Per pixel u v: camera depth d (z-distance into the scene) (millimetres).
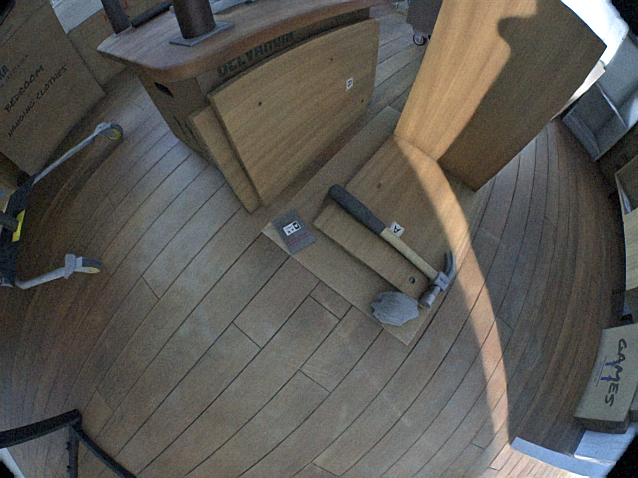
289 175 524
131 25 257
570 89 158
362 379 408
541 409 323
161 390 386
